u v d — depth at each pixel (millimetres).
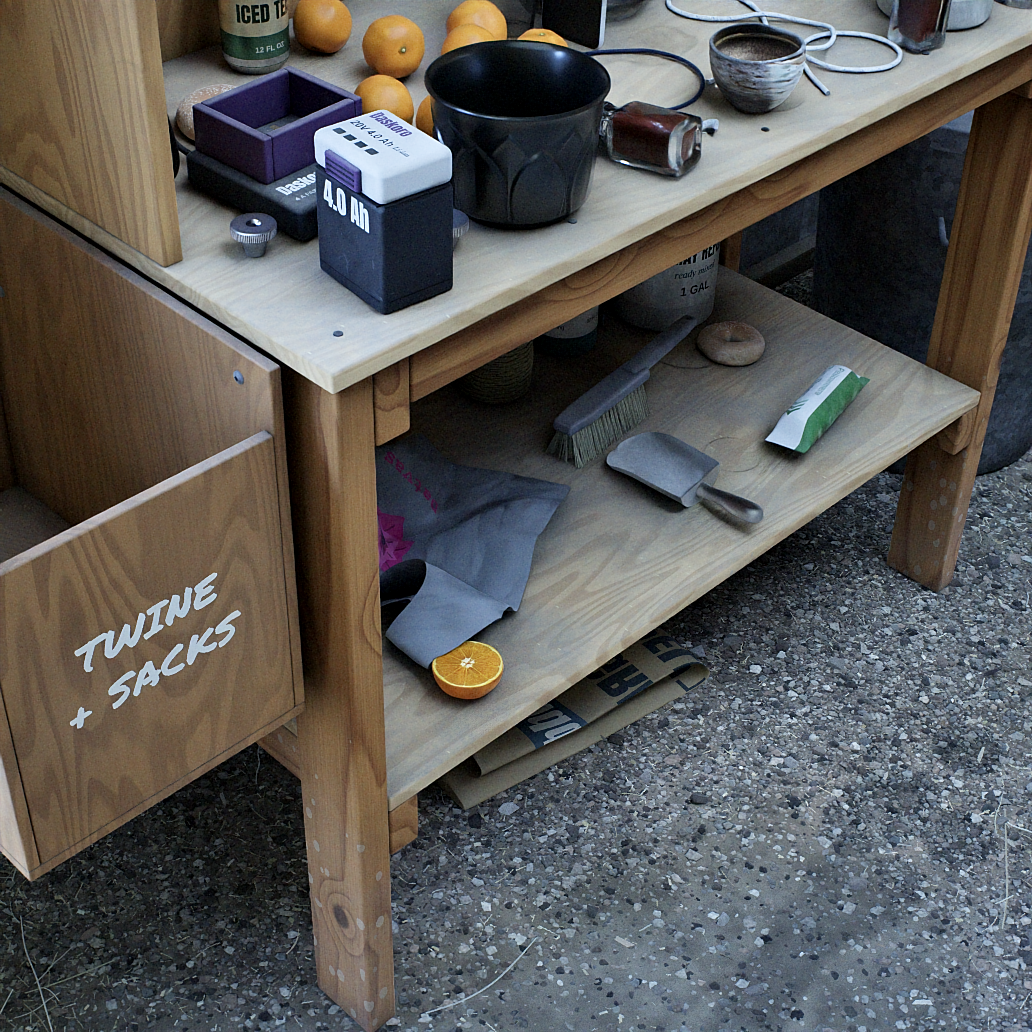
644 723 2256
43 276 1566
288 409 1424
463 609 1807
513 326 1481
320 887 1797
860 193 2446
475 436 2147
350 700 1568
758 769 2197
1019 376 2564
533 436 2149
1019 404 2608
